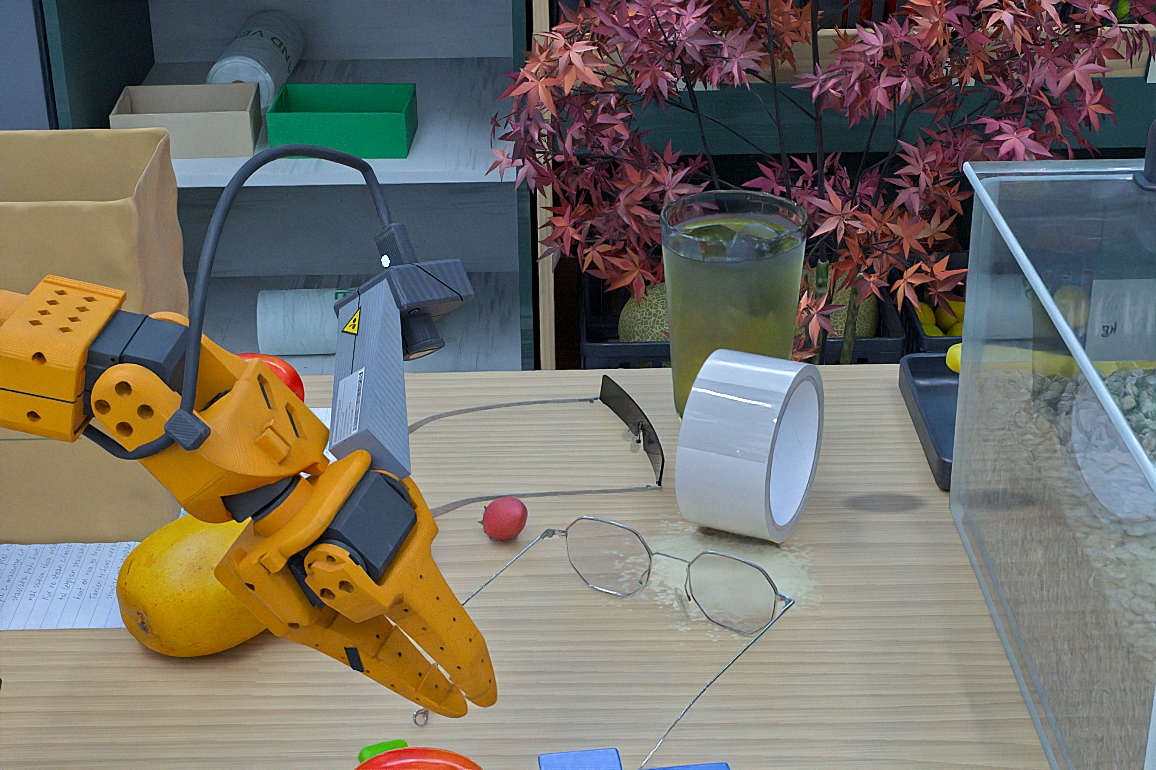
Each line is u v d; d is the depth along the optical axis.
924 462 1.091
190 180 2.620
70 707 0.886
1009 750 0.849
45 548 1.015
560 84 1.979
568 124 2.492
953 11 1.837
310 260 3.255
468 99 2.907
